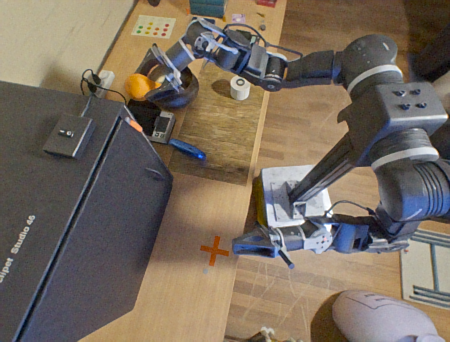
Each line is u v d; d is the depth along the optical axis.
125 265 0.591
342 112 0.543
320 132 1.805
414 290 1.364
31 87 0.468
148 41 1.149
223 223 0.817
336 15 2.292
